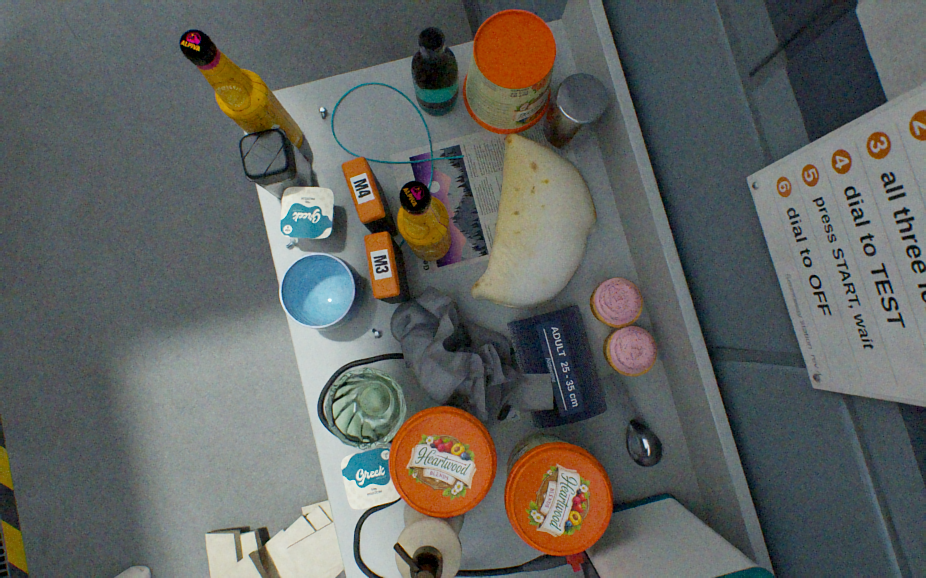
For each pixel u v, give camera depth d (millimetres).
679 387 607
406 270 653
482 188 662
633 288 600
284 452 1472
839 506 414
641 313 647
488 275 620
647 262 606
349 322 647
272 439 1475
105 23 1589
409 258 654
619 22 581
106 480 1465
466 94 648
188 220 1533
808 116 342
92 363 1495
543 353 588
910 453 330
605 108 574
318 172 664
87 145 1554
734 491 534
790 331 421
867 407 357
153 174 1546
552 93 673
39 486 1464
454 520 563
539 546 512
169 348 1499
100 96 1568
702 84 454
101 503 1460
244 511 1457
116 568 1444
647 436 627
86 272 1519
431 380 560
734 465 533
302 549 1346
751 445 529
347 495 577
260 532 1452
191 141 1555
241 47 1581
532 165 617
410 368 642
